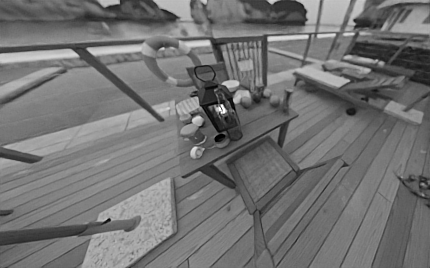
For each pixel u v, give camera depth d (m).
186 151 0.480
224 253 0.733
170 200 0.881
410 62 3.011
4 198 0.913
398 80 1.354
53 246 0.726
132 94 1.269
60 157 1.196
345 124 1.662
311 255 0.718
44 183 1.004
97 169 1.108
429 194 0.984
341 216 0.866
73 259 0.689
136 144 1.337
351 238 0.776
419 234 0.793
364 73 2.209
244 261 0.697
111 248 0.687
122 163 1.159
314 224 0.830
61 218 0.830
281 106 0.745
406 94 2.429
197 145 0.502
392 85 1.292
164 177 1.063
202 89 0.439
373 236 0.784
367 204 0.925
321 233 0.794
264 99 0.809
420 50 2.790
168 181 0.981
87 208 0.878
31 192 0.950
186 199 0.935
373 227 0.820
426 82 2.929
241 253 0.721
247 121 0.628
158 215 0.809
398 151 1.320
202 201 0.927
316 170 0.438
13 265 0.664
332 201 0.939
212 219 0.844
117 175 1.069
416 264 0.691
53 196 0.932
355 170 1.141
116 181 1.029
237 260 0.699
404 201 0.943
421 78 2.832
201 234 0.783
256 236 0.283
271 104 0.738
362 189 1.010
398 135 1.513
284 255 0.727
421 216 0.869
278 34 1.873
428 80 2.887
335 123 1.675
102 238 0.718
